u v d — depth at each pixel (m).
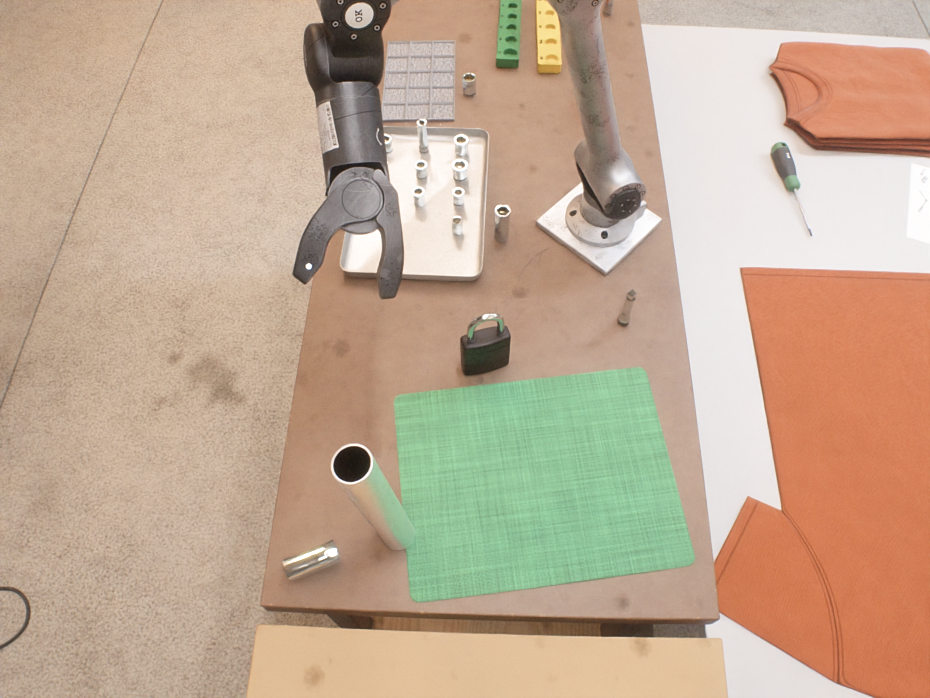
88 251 2.248
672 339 1.031
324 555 0.856
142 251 2.245
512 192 1.169
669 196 1.293
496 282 1.082
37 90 2.634
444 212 1.145
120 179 2.398
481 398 0.986
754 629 0.924
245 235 2.270
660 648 0.826
